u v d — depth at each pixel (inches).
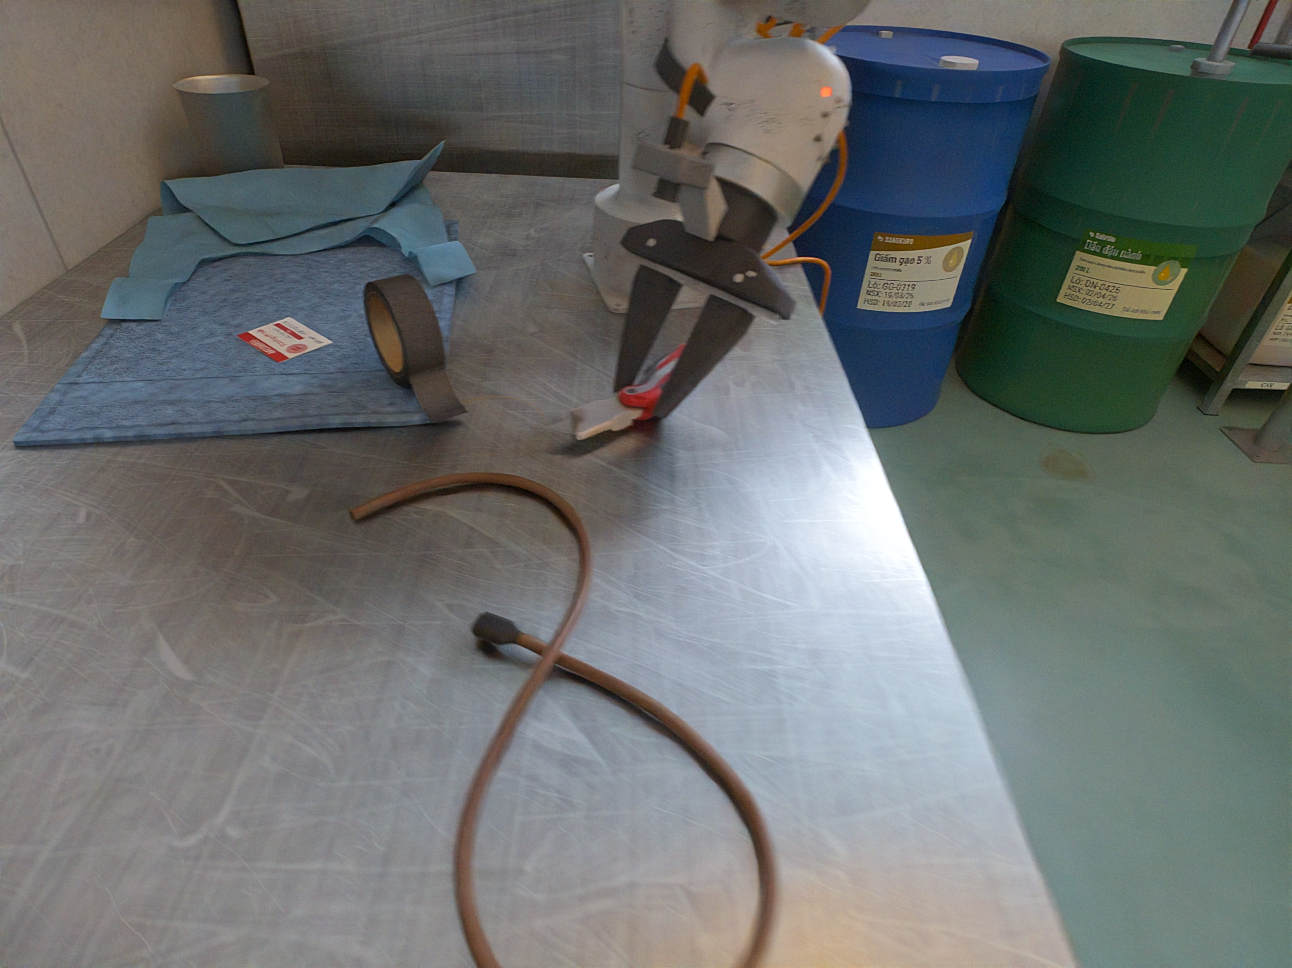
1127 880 46.06
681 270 21.14
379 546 17.49
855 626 16.22
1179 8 78.65
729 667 15.24
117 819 12.34
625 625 15.97
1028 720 54.66
